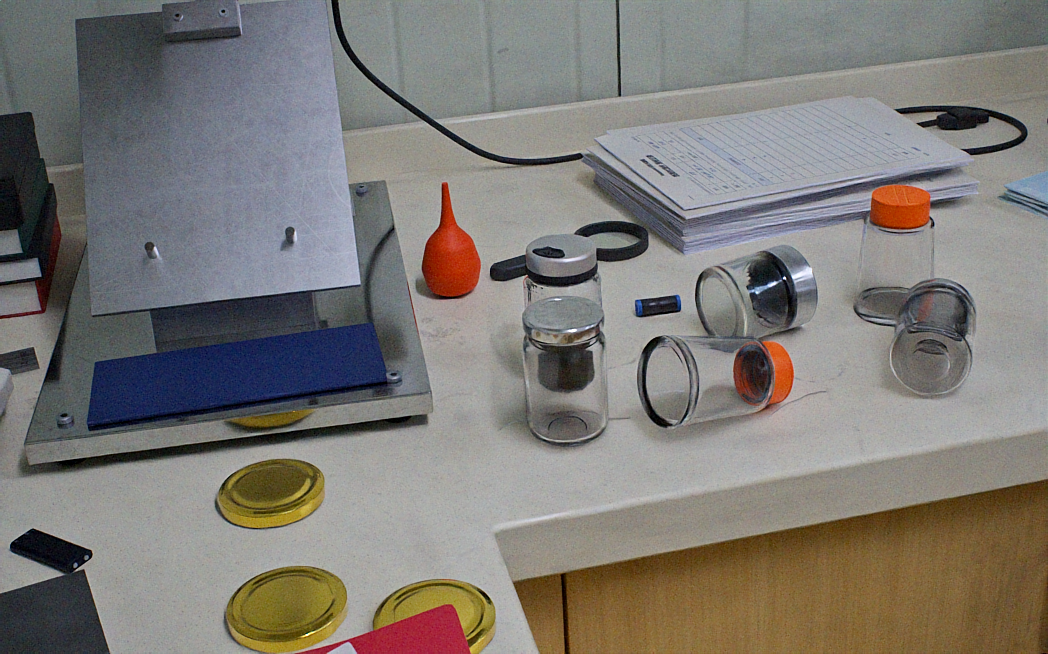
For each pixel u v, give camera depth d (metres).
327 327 1.074
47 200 1.288
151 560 0.860
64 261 1.295
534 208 1.358
